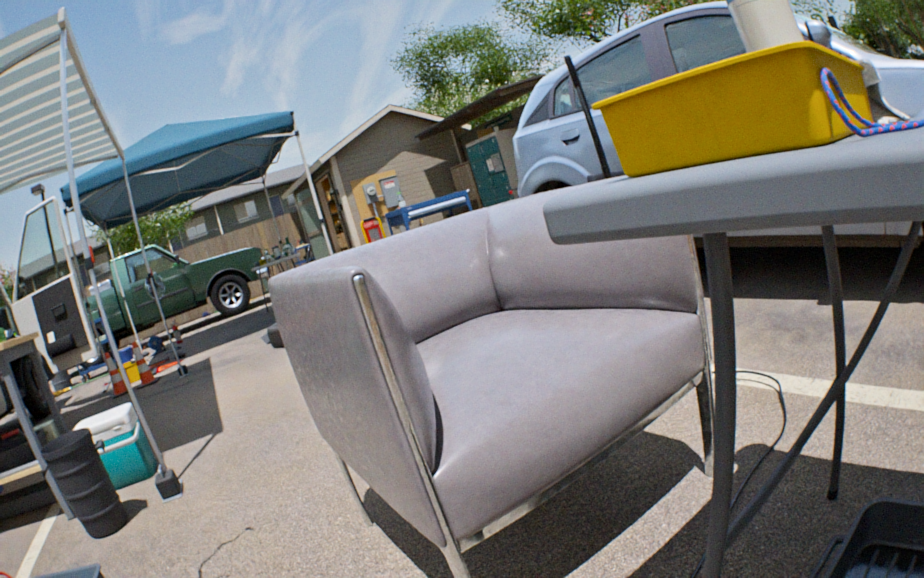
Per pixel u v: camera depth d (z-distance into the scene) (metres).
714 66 0.282
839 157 0.202
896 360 1.016
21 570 1.048
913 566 0.387
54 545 1.294
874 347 1.157
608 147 2.480
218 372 4.037
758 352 1.527
